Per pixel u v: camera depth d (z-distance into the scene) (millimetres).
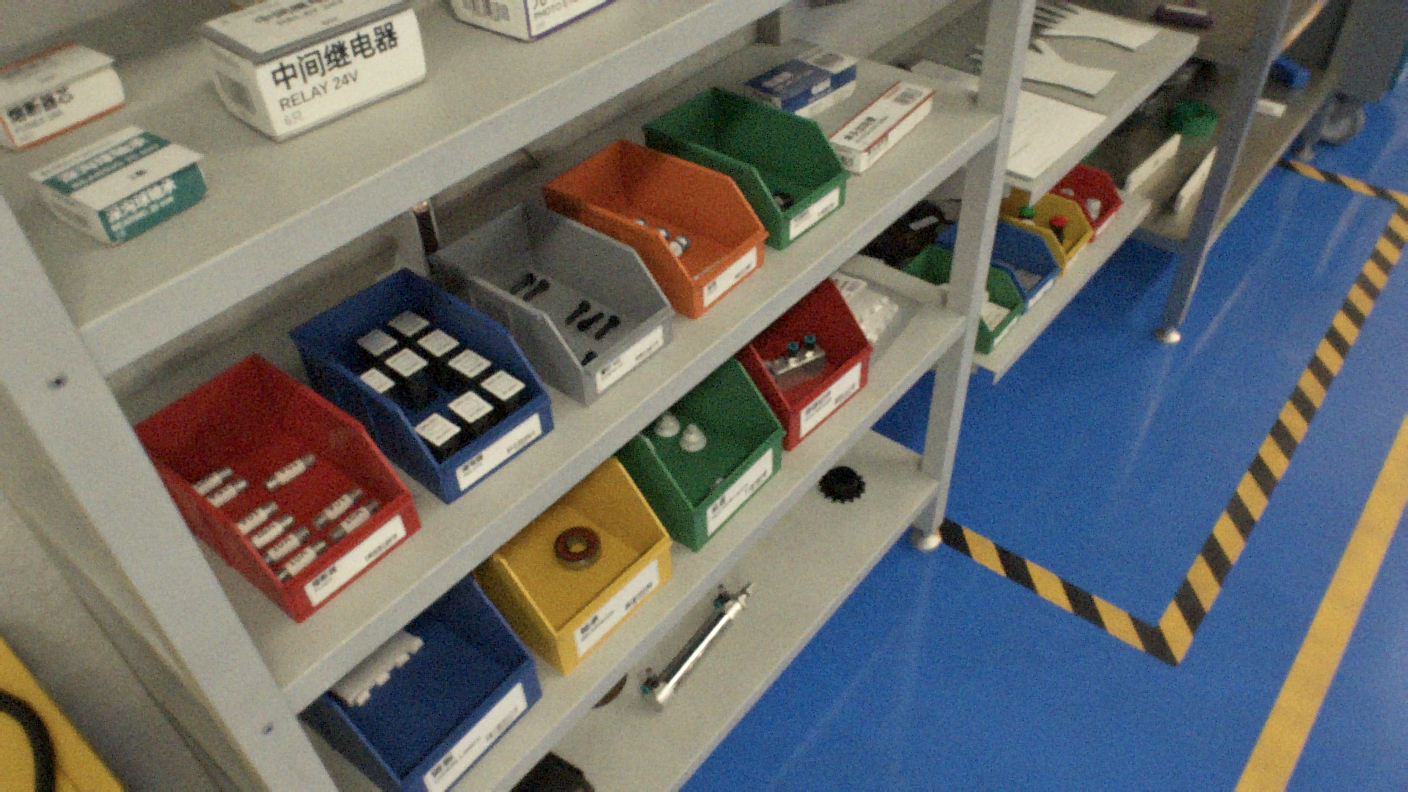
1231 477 1723
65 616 863
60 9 673
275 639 647
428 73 604
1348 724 1383
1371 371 1907
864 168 1040
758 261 922
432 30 651
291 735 637
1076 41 1609
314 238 505
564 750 1224
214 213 497
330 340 789
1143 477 1730
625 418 791
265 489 739
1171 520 1659
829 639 1515
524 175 1062
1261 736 1374
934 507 1561
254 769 628
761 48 1271
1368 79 2345
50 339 421
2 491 768
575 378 784
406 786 802
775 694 1450
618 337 854
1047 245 1636
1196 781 1332
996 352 1521
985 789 1336
